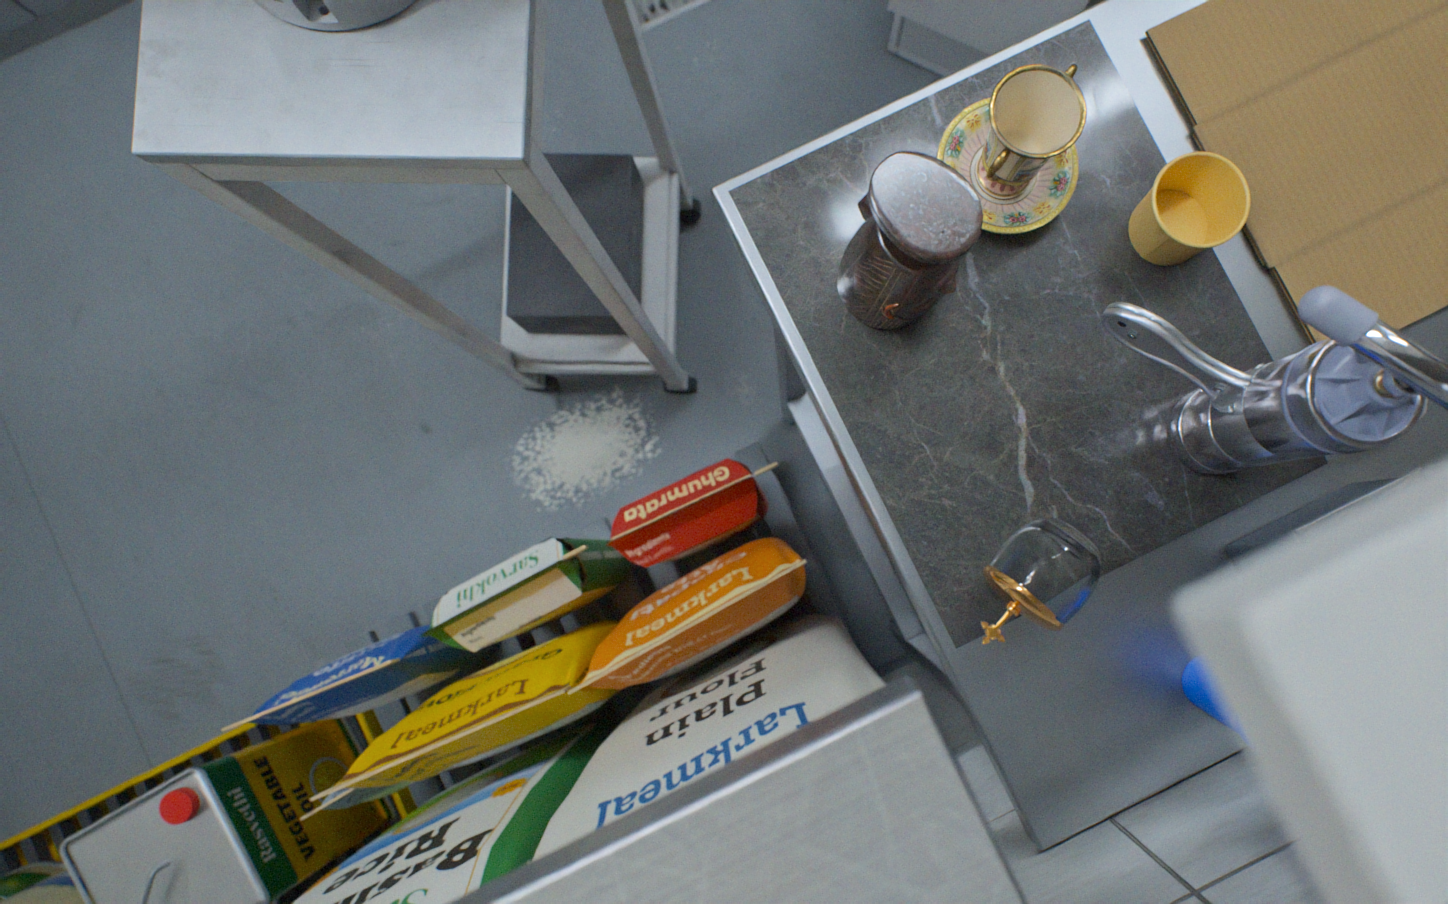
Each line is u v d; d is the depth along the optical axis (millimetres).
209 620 1435
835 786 221
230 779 1042
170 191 1488
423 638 1041
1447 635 85
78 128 1497
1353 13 562
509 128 561
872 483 548
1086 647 540
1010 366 550
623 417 1459
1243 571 99
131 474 1453
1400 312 548
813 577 1290
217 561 1442
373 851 916
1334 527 99
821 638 929
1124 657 540
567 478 1452
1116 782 534
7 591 1439
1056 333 552
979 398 549
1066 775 535
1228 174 514
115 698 1426
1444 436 550
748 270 572
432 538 1445
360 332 1470
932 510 544
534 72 586
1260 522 546
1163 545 545
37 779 1417
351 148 560
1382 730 85
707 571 995
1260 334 555
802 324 552
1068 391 549
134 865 999
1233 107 558
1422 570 86
